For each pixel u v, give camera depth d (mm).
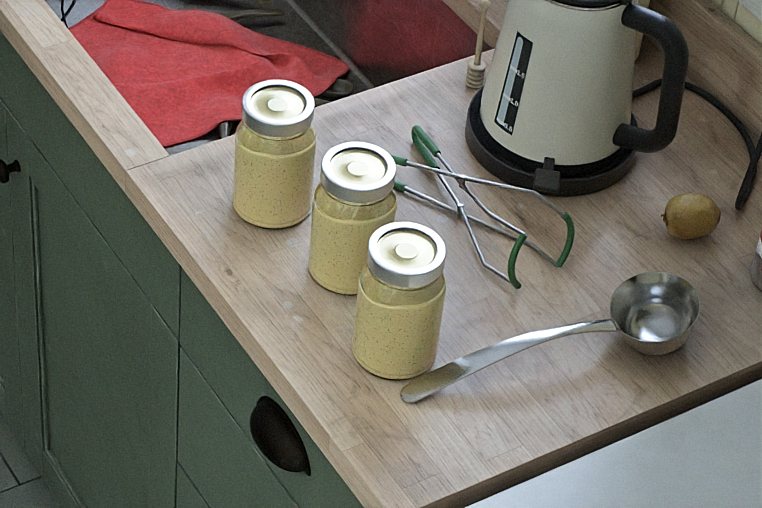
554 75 1958
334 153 1883
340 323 1917
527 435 1818
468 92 2154
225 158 2082
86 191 2278
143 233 2156
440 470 1790
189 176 2063
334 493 1918
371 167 1875
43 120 2332
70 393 2626
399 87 2160
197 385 2161
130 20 2614
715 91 2138
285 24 2619
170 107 2494
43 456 2819
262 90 1953
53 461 2790
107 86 2164
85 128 2137
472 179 1981
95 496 2680
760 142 1947
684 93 2154
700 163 2074
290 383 1864
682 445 1815
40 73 2210
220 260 1977
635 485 1784
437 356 1886
